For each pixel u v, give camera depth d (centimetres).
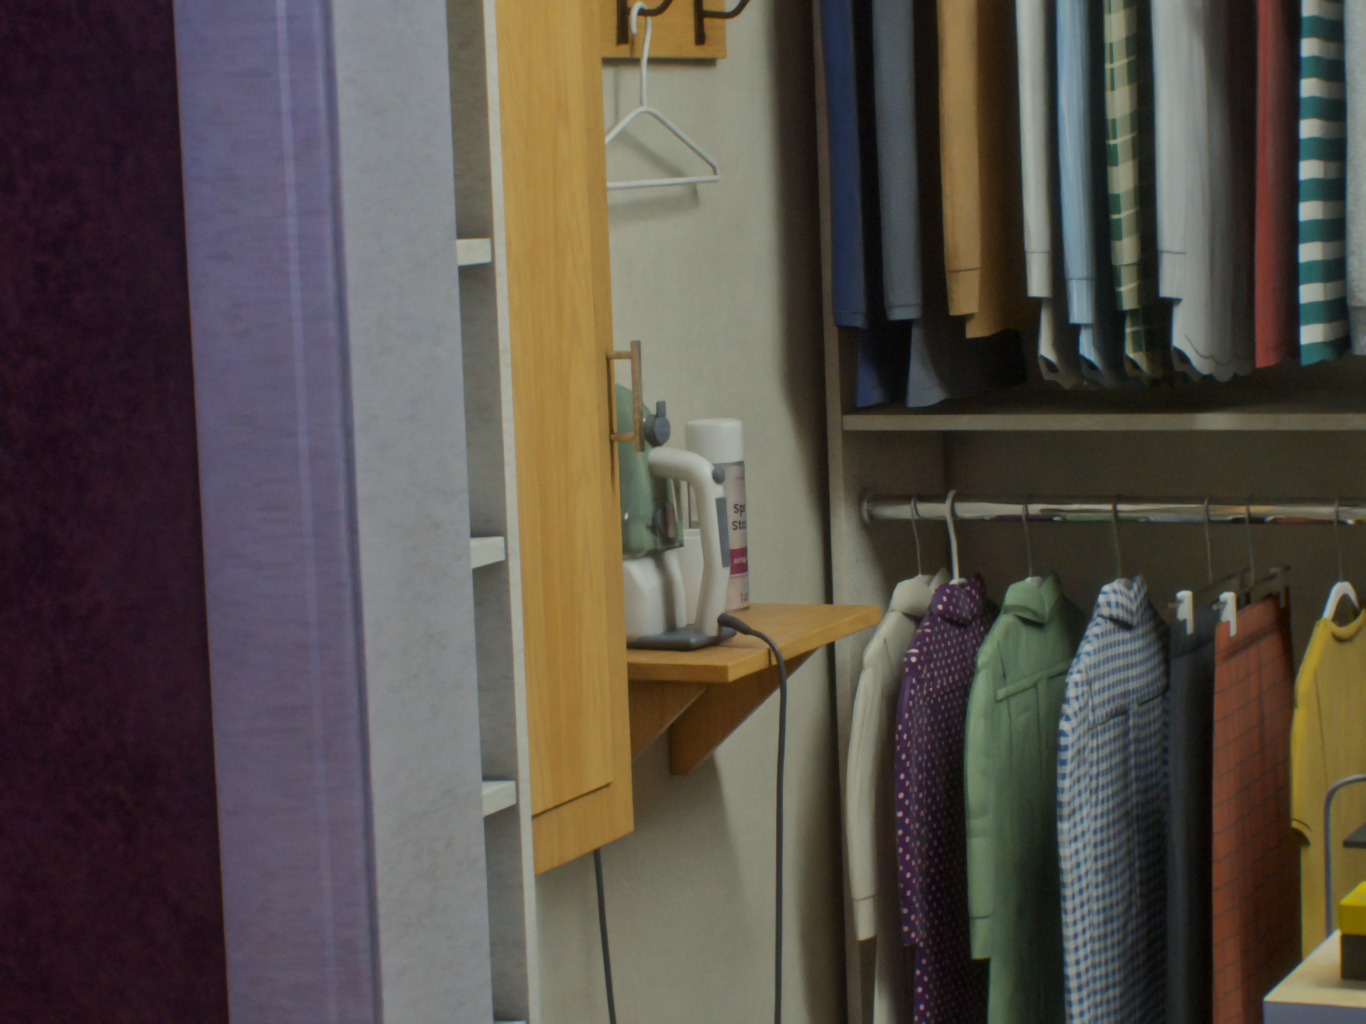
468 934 192.8
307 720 182.9
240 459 182.4
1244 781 411.9
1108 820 418.2
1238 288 417.4
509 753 284.3
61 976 192.7
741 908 412.1
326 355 180.1
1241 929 411.6
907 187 406.9
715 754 404.8
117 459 187.2
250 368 181.5
